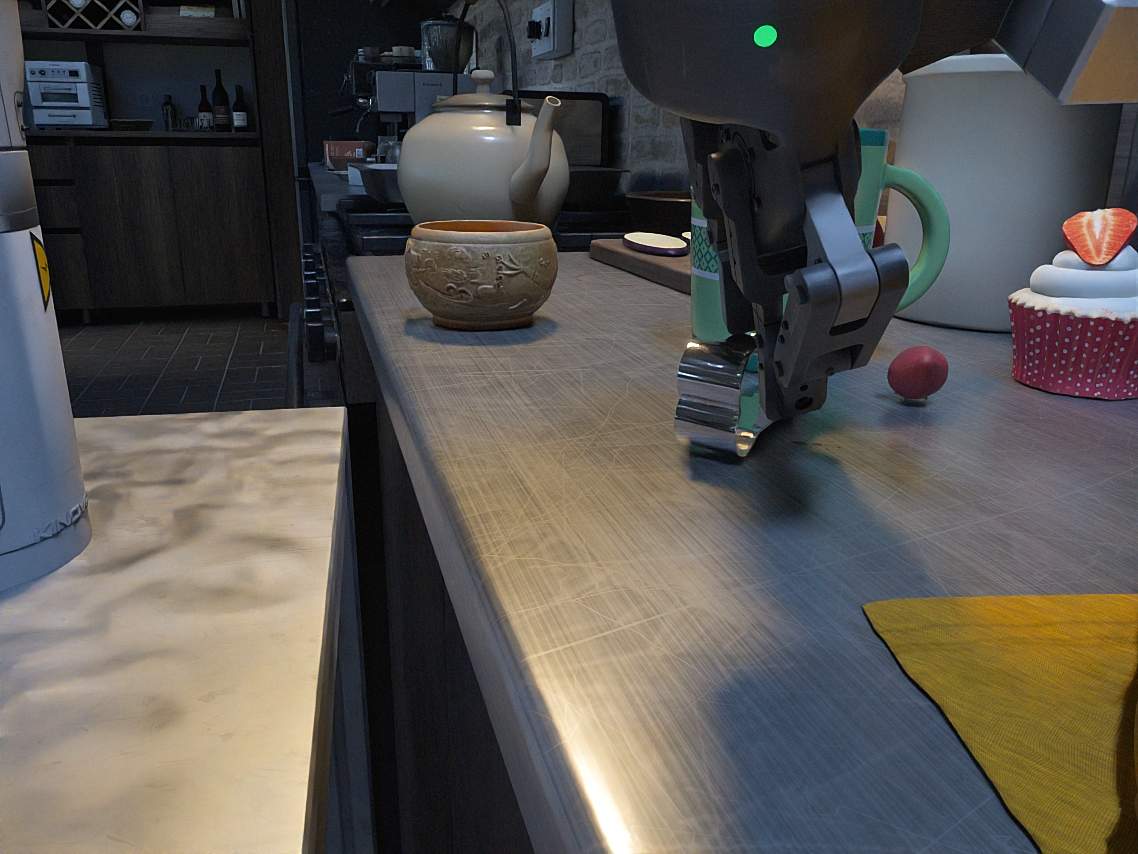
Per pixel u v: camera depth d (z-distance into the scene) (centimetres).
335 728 64.1
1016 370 40.0
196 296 478.1
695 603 20.3
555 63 221.3
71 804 23.9
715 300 40.6
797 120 19.9
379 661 94.5
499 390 37.2
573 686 17.1
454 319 48.6
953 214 49.6
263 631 32.5
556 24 201.0
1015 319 39.3
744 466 28.9
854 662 18.0
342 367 89.9
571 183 143.9
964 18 21.4
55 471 36.2
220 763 25.6
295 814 23.7
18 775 24.9
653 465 28.9
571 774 14.8
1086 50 19.1
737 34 18.4
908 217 52.1
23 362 34.1
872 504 26.0
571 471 28.2
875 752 15.4
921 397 35.9
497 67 282.2
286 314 445.8
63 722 27.2
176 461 49.2
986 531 24.3
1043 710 16.2
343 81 362.4
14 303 33.4
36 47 459.0
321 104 362.8
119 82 474.9
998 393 38.1
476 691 34.9
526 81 248.3
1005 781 14.4
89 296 462.9
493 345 45.2
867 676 17.6
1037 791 14.2
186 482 46.3
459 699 40.2
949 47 22.0
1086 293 36.5
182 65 481.0
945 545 23.4
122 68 473.3
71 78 433.6
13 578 35.2
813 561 22.4
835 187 21.3
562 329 49.3
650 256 68.8
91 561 37.5
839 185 21.2
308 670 30.2
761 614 19.8
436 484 27.5
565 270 71.7
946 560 22.6
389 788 100.1
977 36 21.8
